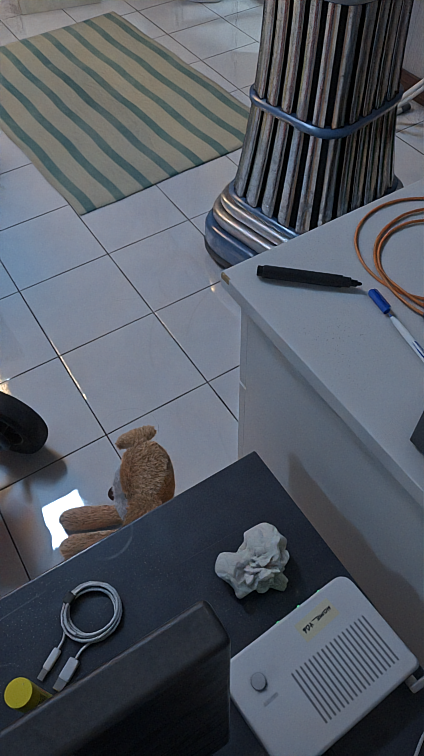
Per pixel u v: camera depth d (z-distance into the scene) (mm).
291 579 724
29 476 1427
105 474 1426
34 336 1689
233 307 1736
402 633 807
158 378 1591
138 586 723
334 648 645
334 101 1330
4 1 3017
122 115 2353
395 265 756
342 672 631
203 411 1525
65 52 2673
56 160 2179
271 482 801
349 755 616
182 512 778
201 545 752
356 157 1472
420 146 2189
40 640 689
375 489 684
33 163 2175
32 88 2493
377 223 805
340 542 854
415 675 658
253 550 707
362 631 655
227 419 1509
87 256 1880
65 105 2407
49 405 1548
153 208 2013
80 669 670
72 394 1566
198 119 2323
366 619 662
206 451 1456
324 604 672
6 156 2214
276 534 715
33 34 2794
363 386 647
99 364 1623
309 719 606
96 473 1428
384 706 641
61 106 2404
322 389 659
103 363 1625
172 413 1524
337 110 1333
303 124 1380
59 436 1491
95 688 228
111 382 1587
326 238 789
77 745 218
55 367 1621
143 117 2341
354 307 715
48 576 733
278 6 1272
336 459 739
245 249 1680
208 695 298
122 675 231
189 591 718
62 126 2317
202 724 367
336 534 854
